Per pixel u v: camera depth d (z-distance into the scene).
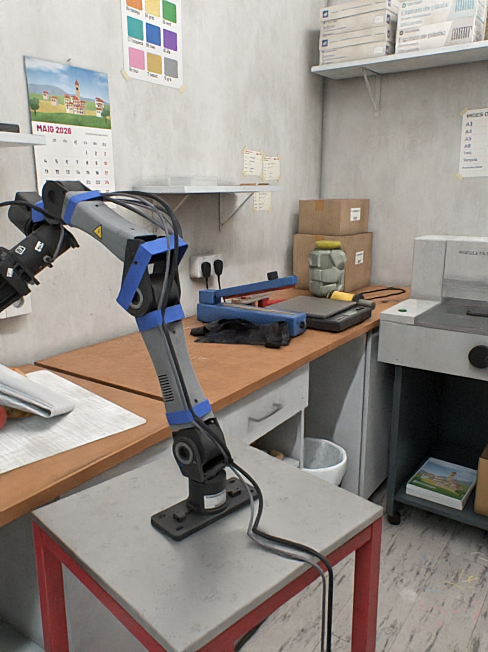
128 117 1.903
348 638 1.812
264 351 1.798
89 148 1.780
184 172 2.170
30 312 1.643
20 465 1.068
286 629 1.847
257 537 0.872
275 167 2.694
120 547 0.851
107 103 1.815
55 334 1.779
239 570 0.799
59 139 1.687
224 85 2.297
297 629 1.847
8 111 1.552
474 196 2.659
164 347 0.897
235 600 0.742
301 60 2.754
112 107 1.842
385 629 1.848
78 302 1.836
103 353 1.787
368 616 0.982
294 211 2.903
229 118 2.353
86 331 1.880
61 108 1.678
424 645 1.787
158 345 0.899
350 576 2.092
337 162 3.016
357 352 2.260
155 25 1.946
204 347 1.847
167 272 0.874
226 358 1.727
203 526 0.896
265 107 2.558
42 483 1.007
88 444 1.156
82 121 1.745
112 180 1.874
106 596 0.787
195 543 0.859
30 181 1.634
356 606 0.995
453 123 2.648
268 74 2.541
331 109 2.976
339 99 2.940
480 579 2.080
